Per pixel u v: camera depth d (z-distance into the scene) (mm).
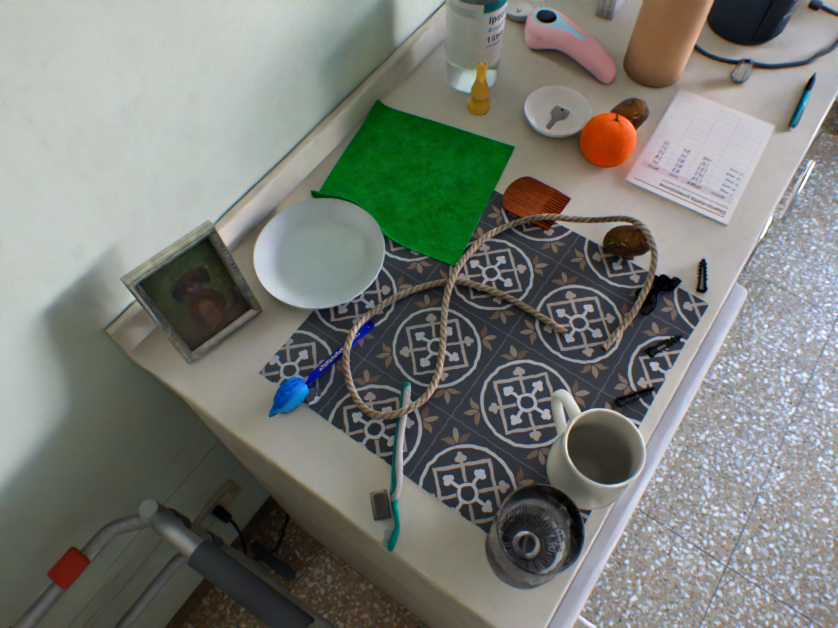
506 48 1047
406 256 856
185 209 765
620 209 892
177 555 1126
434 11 1017
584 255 856
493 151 940
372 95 958
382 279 839
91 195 638
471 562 675
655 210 891
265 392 766
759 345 1786
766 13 989
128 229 704
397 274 842
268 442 737
